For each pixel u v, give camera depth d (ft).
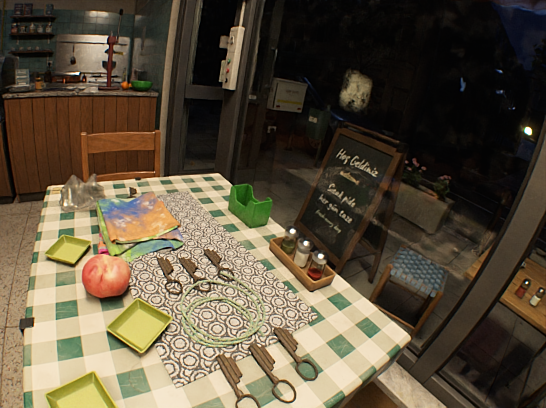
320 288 1.986
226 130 4.688
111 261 1.525
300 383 1.240
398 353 1.518
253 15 3.781
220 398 1.112
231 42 4.046
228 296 1.765
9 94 5.061
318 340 1.526
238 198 2.953
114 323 1.338
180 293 1.712
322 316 1.719
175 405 1.035
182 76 6.971
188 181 3.459
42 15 9.335
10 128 5.435
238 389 1.148
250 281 1.939
